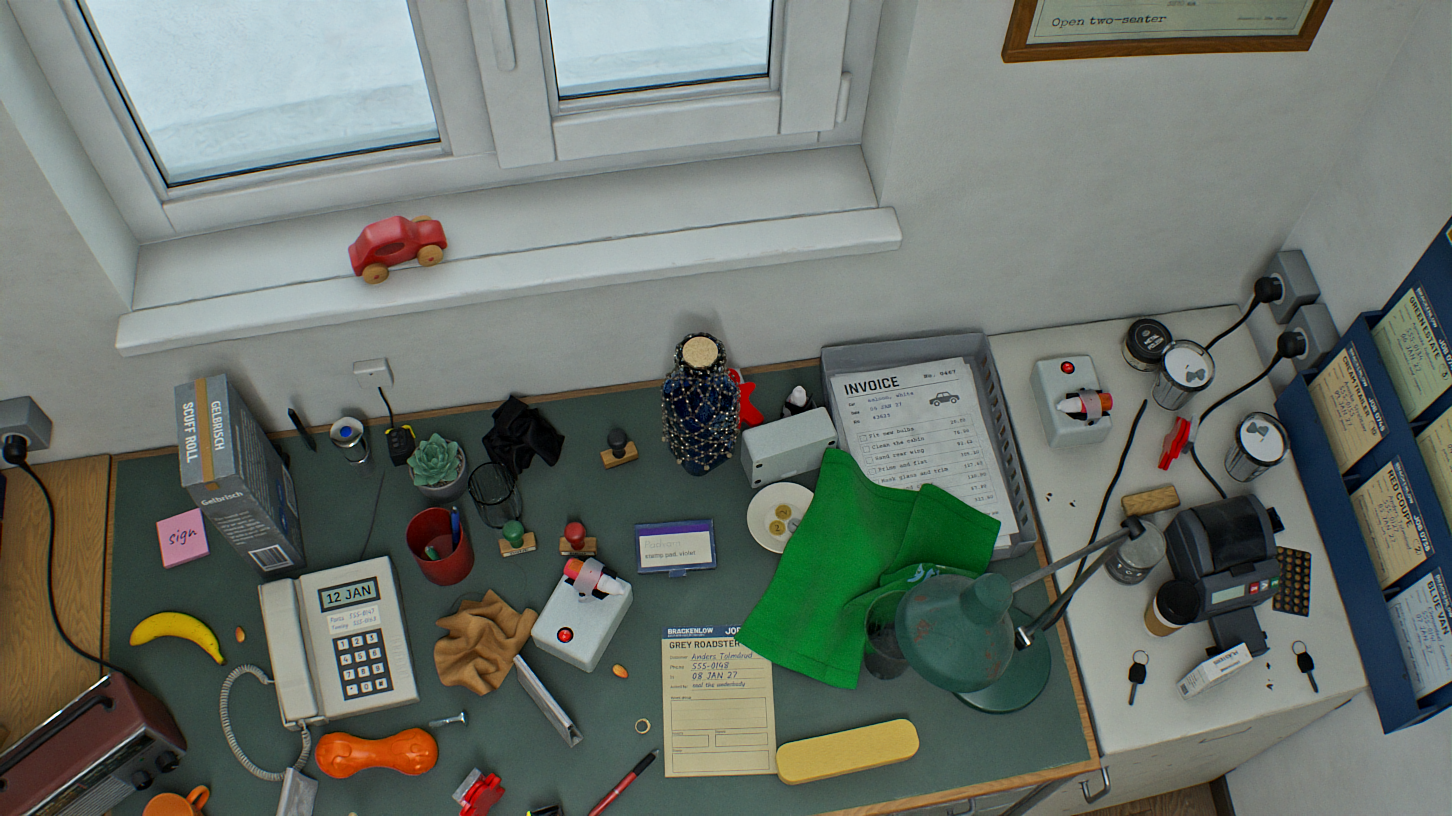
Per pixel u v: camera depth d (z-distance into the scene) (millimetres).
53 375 1567
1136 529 1382
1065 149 1529
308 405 1767
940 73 1368
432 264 1512
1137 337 1864
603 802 1540
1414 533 1481
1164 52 1357
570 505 1756
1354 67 1447
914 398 1835
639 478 1779
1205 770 2044
